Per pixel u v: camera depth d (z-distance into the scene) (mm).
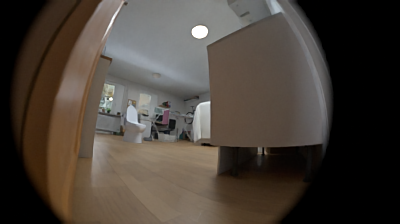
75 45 57
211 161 952
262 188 343
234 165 563
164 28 2478
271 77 476
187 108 7187
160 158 1010
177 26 2399
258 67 537
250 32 590
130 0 1756
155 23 2341
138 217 217
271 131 436
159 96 6349
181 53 3352
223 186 424
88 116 711
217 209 259
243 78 600
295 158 673
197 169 708
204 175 586
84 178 363
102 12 94
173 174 596
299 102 355
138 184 423
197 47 3034
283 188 289
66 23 52
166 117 3613
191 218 226
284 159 728
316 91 294
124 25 2372
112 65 4125
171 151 1510
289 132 370
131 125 2280
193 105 6859
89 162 576
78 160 555
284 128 392
